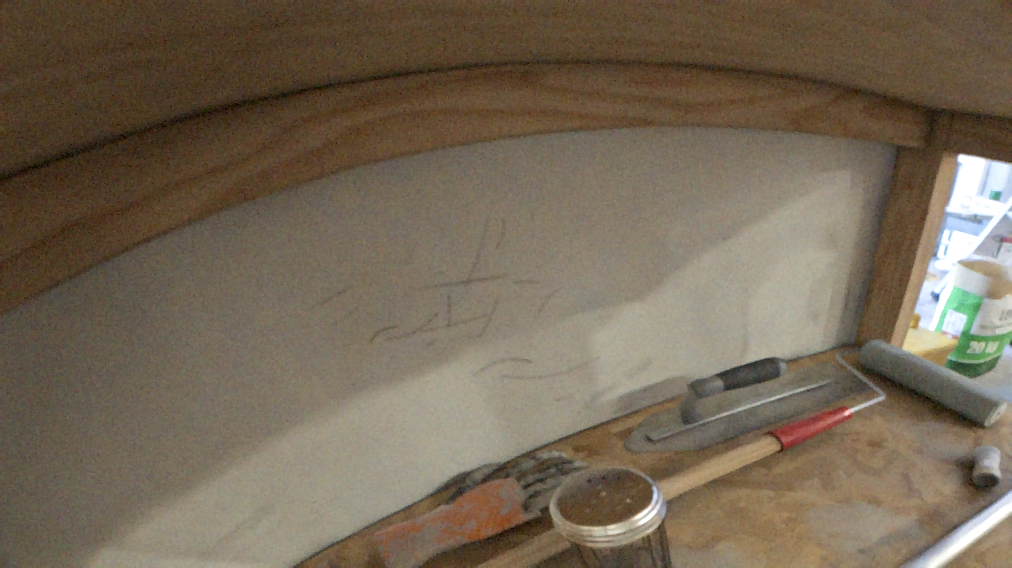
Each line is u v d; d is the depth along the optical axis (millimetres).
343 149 148
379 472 460
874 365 648
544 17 82
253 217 175
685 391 648
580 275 401
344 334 313
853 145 371
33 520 197
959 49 104
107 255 109
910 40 104
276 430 340
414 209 249
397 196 230
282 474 379
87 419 194
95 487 233
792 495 513
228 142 103
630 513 309
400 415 422
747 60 172
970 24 74
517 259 348
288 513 417
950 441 578
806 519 492
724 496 512
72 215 79
